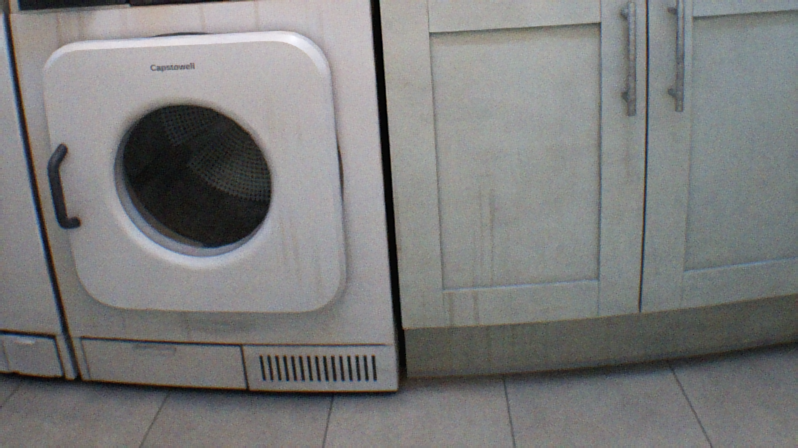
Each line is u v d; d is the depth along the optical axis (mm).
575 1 962
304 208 985
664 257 1007
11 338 1103
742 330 1087
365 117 1007
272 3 992
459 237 1029
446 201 1021
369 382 1073
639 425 945
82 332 1092
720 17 960
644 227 1005
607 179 995
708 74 973
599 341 1103
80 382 1126
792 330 1083
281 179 980
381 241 1033
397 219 1021
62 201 965
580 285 1021
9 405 1048
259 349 1076
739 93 974
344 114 1008
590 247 1020
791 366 1017
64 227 972
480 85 994
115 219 1008
